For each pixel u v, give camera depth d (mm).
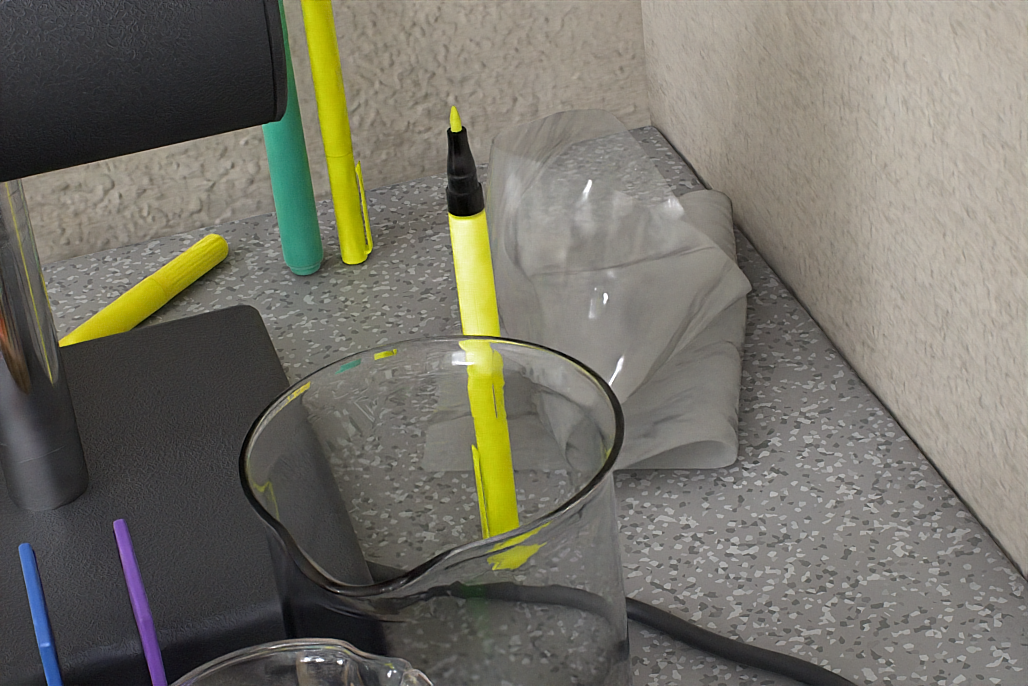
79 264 938
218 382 766
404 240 927
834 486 763
